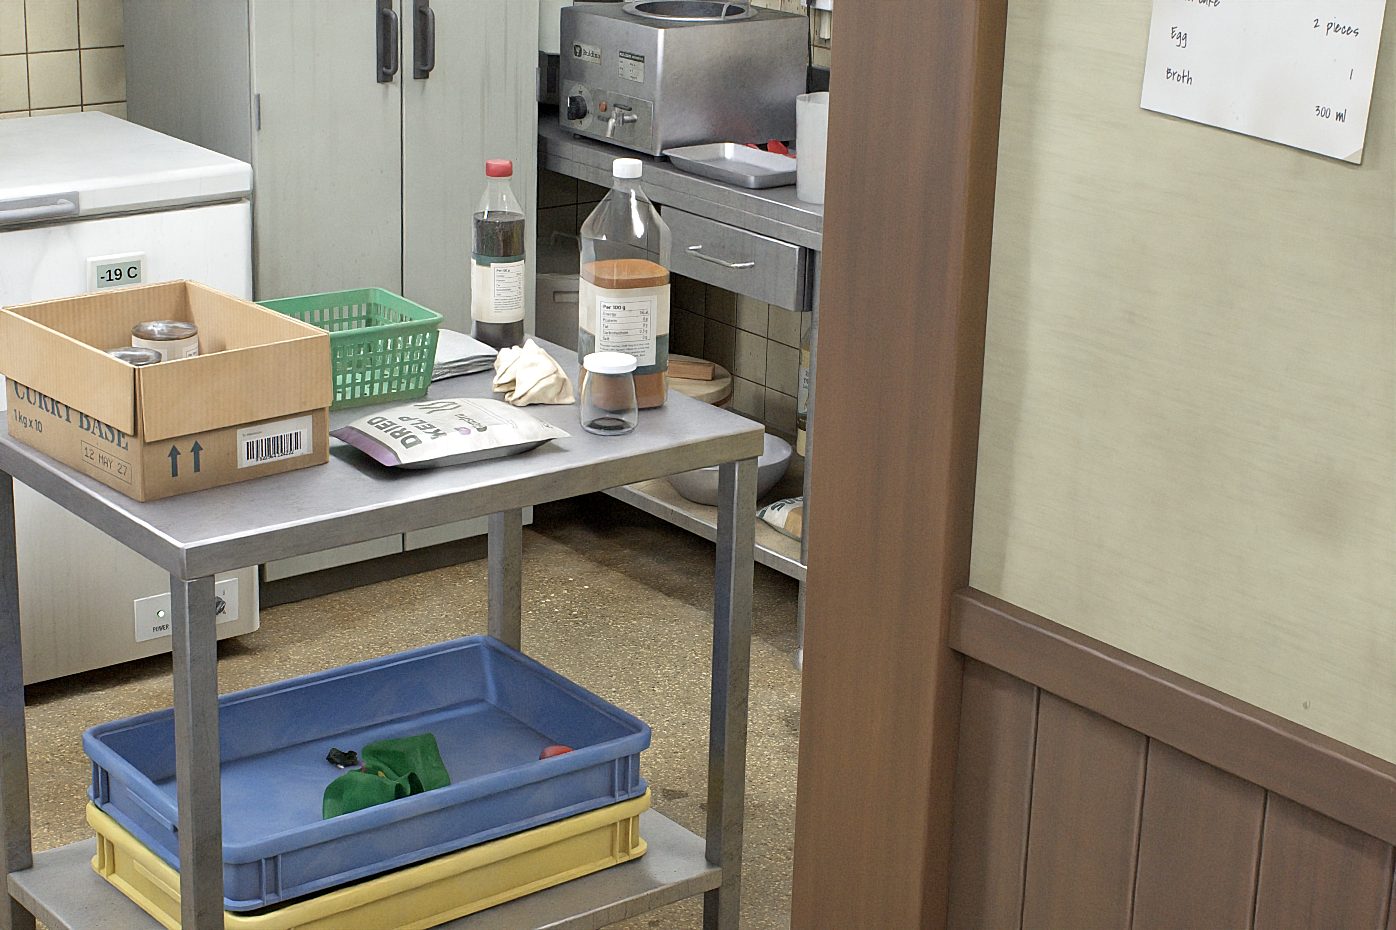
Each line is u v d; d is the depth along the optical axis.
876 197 1.883
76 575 4.154
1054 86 1.769
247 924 2.917
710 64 4.511
